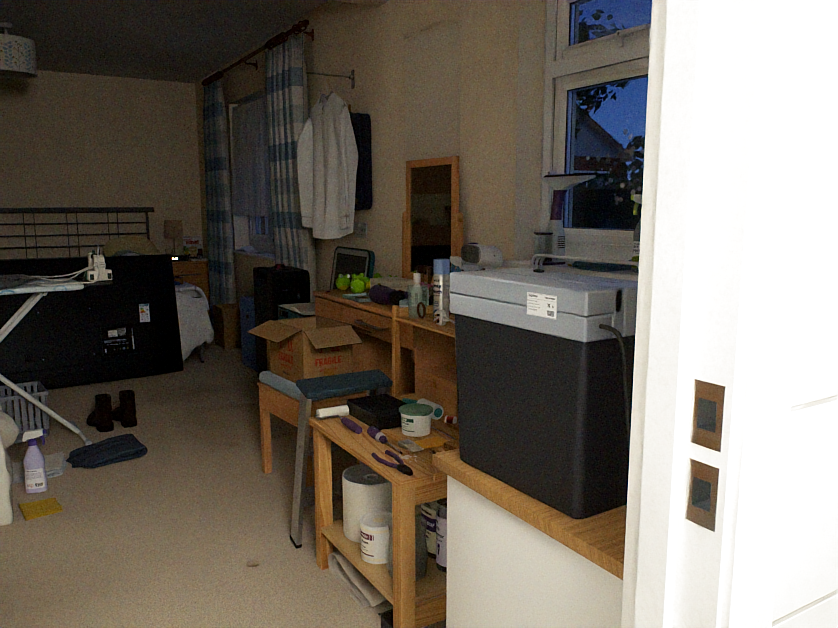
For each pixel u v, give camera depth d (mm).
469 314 1109
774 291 545
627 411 885
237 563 2300
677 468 604
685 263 573
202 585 2168
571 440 949
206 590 2139
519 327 1010
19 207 6222
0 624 1968
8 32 4803
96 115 6435
